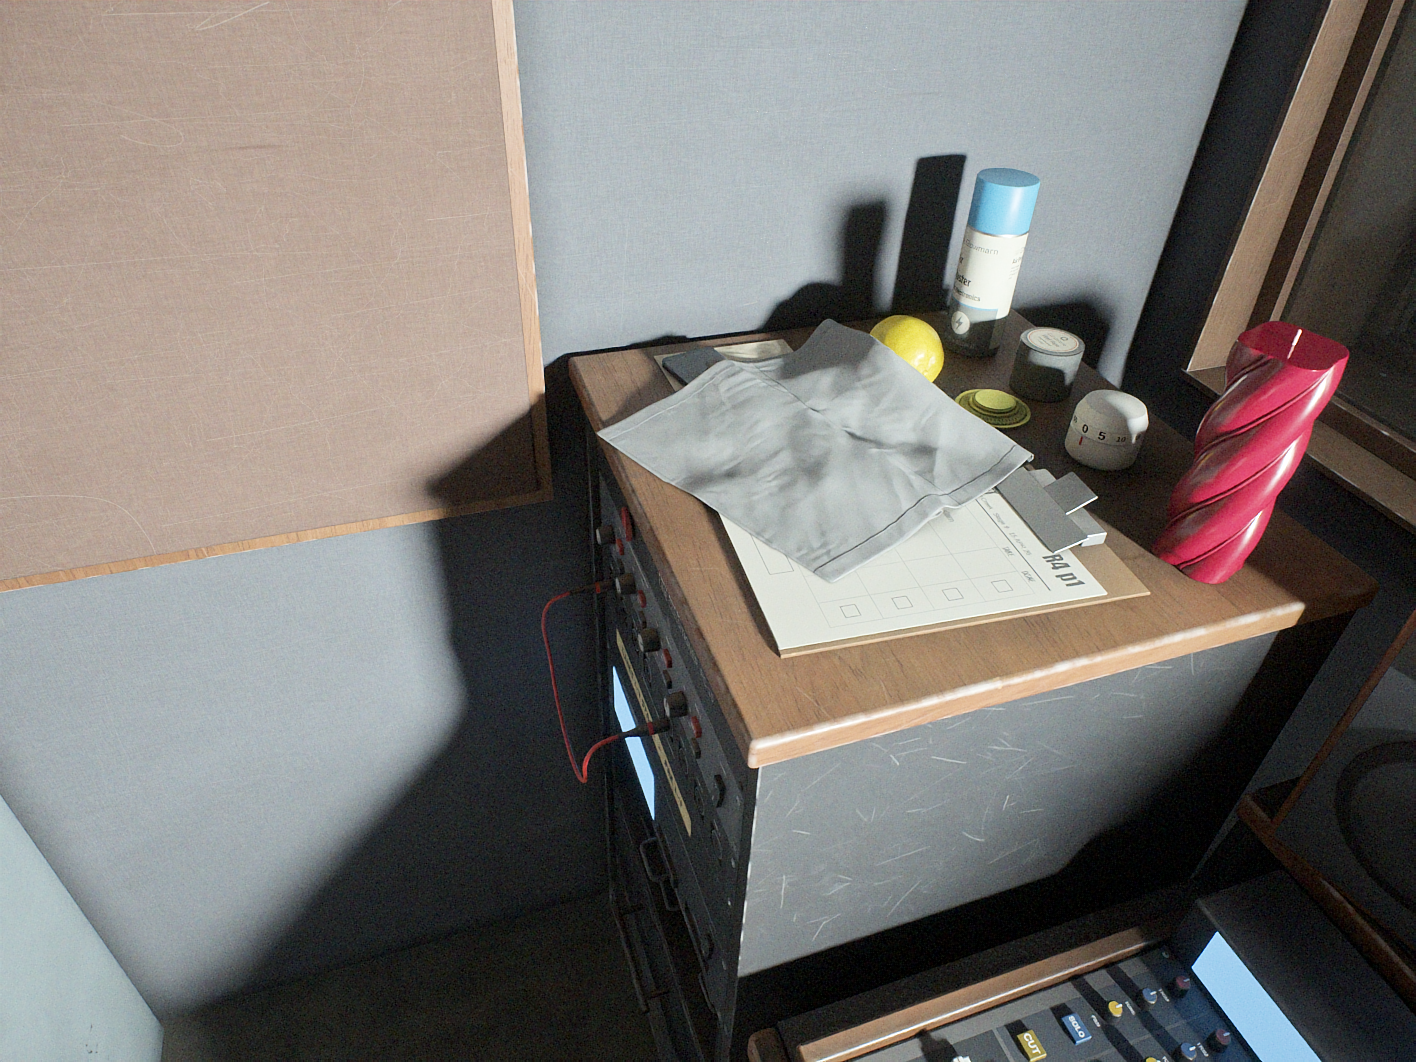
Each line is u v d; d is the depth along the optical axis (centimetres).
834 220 107.9
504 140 85.9
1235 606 76.1
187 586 108.6
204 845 134.2
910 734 70.2
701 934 101.4
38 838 123.5
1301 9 103.6
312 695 124.3
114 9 71.0
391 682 127.5
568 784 153.1
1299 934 79.9
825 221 107.6
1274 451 70.2
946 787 76.7
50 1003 118.0
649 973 146.3
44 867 123.1
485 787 146.8
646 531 82.2
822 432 90.5
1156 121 114.2
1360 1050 72.6
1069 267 123.3
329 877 147.3
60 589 103.6
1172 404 131.1
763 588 75.1
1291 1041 74.7
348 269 87.9
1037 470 88.0
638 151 95.9
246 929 148.2
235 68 75.7
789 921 81.6
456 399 99.5
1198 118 116.0
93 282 81.6
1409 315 129.7
